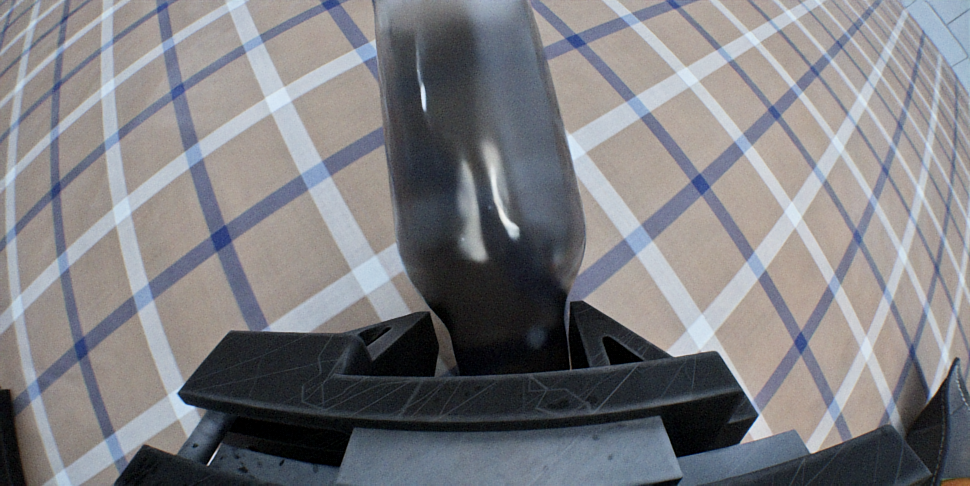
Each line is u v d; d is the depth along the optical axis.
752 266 0.129
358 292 0.114
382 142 0.131
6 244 0.100
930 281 0.140
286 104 0.133
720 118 0.150
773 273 0.129
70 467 0.079
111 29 0.143
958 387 0.093
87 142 0.121
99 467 0.082
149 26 0.144
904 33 0.250
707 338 0.119
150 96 0.130
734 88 0.159
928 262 0.144
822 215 0.141
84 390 0.090
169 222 0.114
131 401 0.093
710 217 0.134
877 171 0.159
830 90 0.174
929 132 0.190
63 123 0.122
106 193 0.115
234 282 0.111
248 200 0.120
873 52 0.209
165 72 0.135
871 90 0.187
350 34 0.146
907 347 0.124
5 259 0.098
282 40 0.143
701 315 0.121
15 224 0.104
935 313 0.133
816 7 0.211
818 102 0.168
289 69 0.138
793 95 0.165
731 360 0.117
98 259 0.106
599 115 0.143
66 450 0.081
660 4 0.173
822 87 0.174
